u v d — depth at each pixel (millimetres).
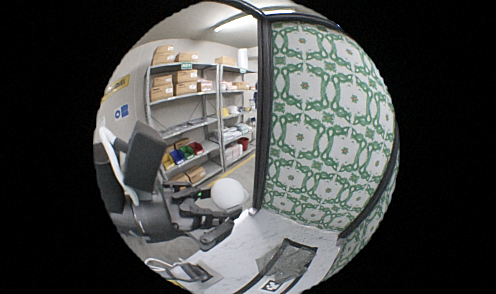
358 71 163
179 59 1012
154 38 610
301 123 369
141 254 399
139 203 72
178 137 1824
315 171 398
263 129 411
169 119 1614
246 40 1655
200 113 2081
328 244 341
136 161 57
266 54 293
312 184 420
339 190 352
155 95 978
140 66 803
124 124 950
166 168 1368
